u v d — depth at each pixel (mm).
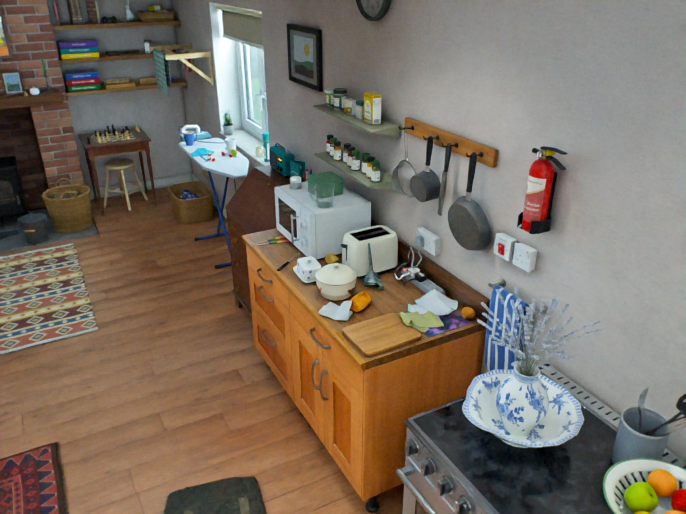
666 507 1600
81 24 5545
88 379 3651
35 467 3008
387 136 2948
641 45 1664
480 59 2247
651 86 1664
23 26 5145
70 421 3316
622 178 1810
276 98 4123
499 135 2244
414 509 2081
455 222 2467
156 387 3579
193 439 3187
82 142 5819
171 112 6465
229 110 5317
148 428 3264
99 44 5877
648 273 1800
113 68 6021
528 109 2087
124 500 2827
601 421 1966
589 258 1988
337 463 2819
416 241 2807
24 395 3517
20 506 2793
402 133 2824
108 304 4449
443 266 2758
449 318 2568
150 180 6113
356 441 2547
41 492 2866
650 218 1755
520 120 2132
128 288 4666
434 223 2748
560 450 1851
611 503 1520
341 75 3232
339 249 3104
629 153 1770
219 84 5292
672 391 1814
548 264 2161
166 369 3736
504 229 2331
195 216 5809
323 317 2586
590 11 1785
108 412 3381
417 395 2524
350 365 2430
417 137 2722
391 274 2937
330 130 3491
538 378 1861
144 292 4608
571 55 1879
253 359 3826
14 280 4780
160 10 5833
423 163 2724
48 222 5857
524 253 2210
